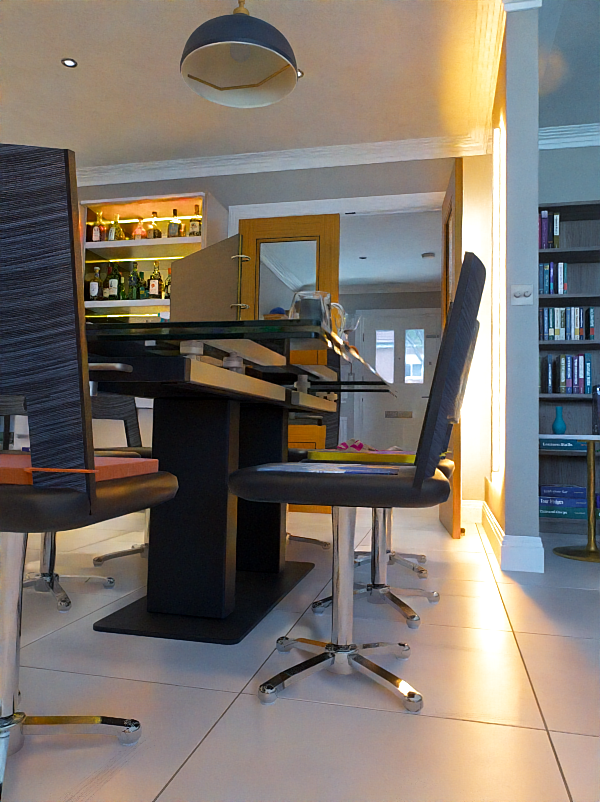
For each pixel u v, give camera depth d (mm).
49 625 1717
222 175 4472
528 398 2583
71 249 787
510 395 2600
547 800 937
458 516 3264
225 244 1317
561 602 2069
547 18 2823
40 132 4066
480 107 3599
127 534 3226
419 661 1502
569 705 1272
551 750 1087
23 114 3836
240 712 1209
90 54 3206
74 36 3062
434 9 2814
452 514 3284
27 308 789
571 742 1118
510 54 2681
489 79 3297
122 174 4626
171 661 1468
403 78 3363
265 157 4327
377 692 1317
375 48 3107
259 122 3874
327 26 2947
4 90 3567
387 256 6731
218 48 2294
